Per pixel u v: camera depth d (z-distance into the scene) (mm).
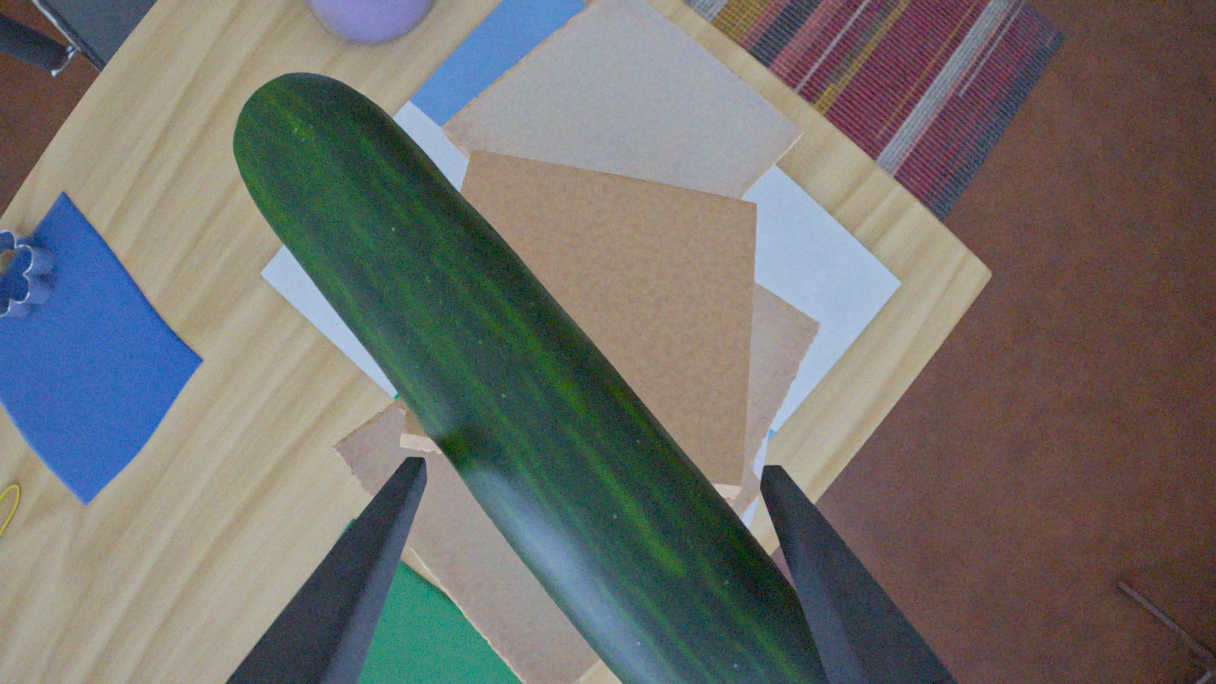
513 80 250
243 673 74
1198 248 1263
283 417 481
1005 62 1247
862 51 1246
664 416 192
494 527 197
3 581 482
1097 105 1256
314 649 80
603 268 206
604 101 249
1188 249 1262
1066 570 1274
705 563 111
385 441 201
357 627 89
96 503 482
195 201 478
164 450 481
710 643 109
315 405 481
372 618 96
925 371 1265
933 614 1274
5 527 480
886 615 89
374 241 122
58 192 477
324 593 90
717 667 109
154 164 477
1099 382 1267
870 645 83
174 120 476
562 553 116
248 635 484
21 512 481
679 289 207
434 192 125
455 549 191
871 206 480
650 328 201
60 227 476
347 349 478
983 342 1264
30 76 1244
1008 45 1247
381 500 115
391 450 201
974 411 1267
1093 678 1280
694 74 254
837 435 483
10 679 484
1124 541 1274
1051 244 1261
